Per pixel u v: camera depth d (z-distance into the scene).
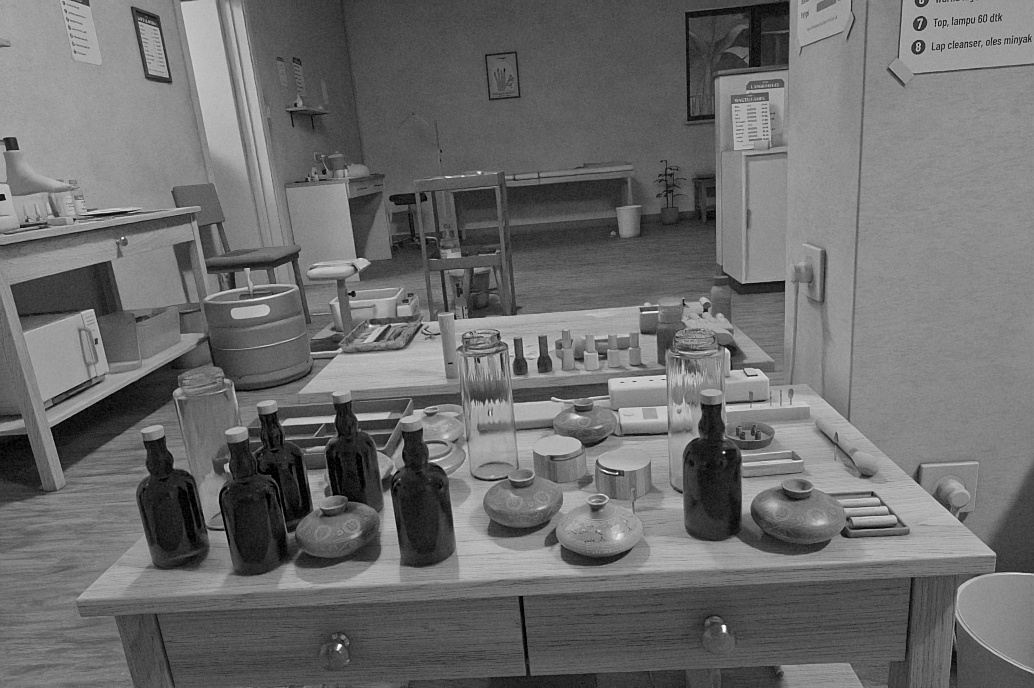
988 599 0.943
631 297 4.039
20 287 2.637
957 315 1.002
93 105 3.140
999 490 1.072
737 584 0.672
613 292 4.222
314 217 5.391
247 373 2.881
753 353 1.311
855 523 0.702
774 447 0.912
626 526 0.699
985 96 0.922
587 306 3.909
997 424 1.043
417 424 0.693
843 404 1.065
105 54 3.253
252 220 5.142
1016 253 0.975
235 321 2.824
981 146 0.939
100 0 3.244
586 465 0.909
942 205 0.962
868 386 1.036
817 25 1.058
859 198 0.964
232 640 0.744
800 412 0.993
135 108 3.461
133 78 3.462
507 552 0.725
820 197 1.098
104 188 3.176
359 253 6.647
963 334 1.009
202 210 3.742
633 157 7.516
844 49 0.973
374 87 7.437
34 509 1.979
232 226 5.166
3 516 1.952
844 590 0.696
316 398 1.316
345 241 5.431
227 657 0.750
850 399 1.043
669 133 7.434
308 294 5.100
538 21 7.193
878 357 1.023
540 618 0.720
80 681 1.264
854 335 1.016
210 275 4.093
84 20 3.117
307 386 1.352
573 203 7.675
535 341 1.530
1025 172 0.945
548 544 0.734
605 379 1.281
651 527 0.748
